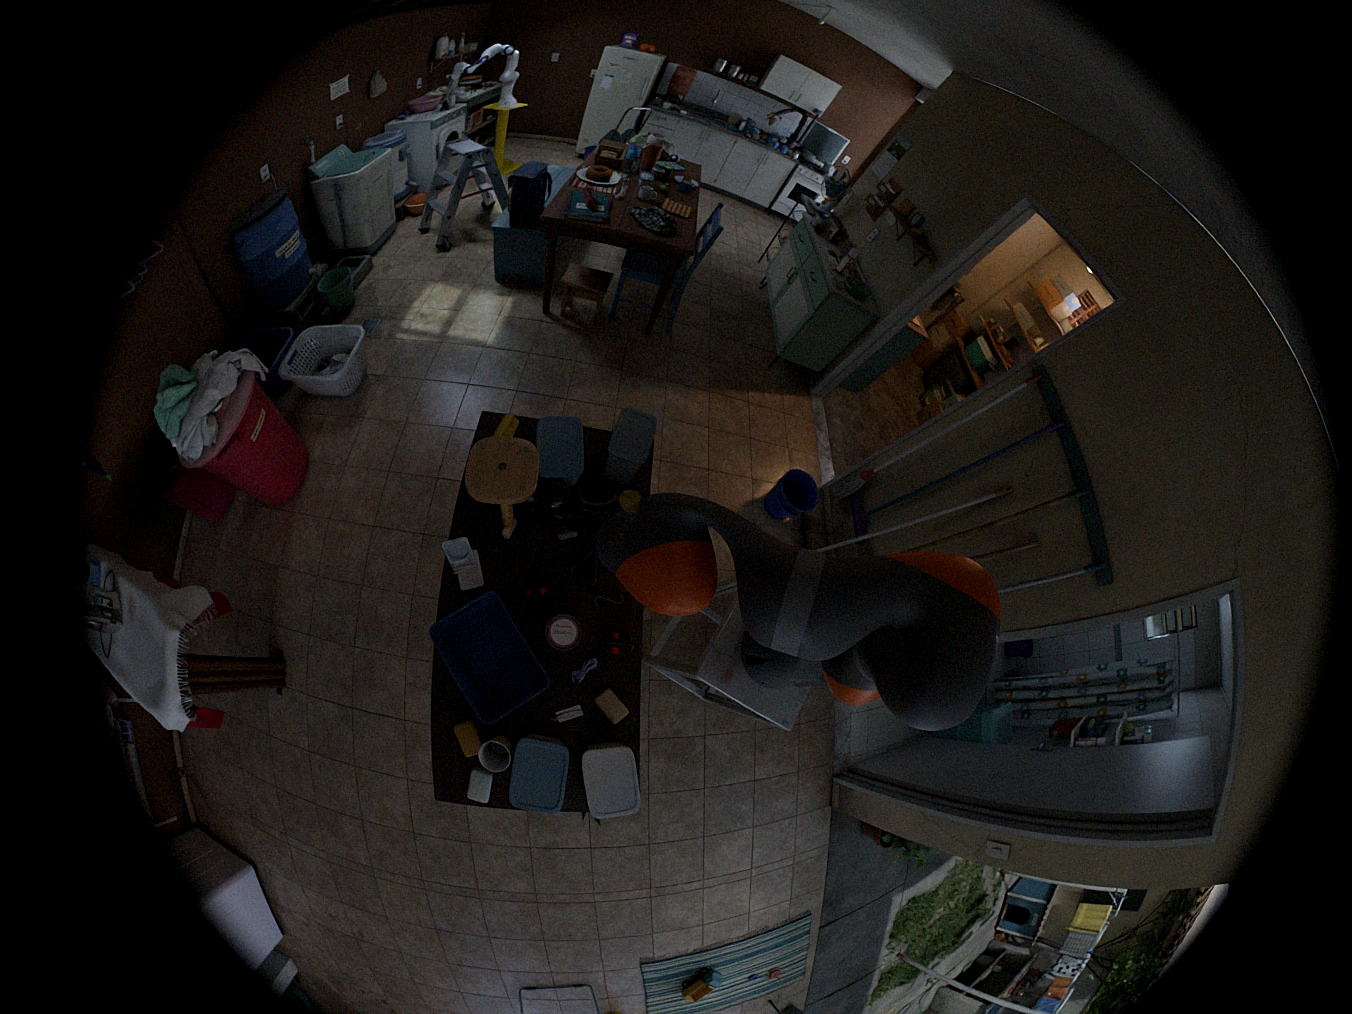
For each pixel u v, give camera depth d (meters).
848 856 1.757
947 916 1.816
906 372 3.615
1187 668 1.208
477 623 0.830
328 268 1.421
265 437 0.826
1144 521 0.672
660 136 1.568
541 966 0.912
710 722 1.744
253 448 0.762
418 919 0.771
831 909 1.581
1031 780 1.087
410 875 0.881
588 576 0.990
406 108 1.106
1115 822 0.549
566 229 1.494
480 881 1.032
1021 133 0.748
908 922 1.679
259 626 0.908
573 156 2.792
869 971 1.432
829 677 0.740
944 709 0.325
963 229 1.336
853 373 2.781
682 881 1.395
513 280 2.031
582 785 0.808
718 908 1.389
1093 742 1.101
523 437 1.023
